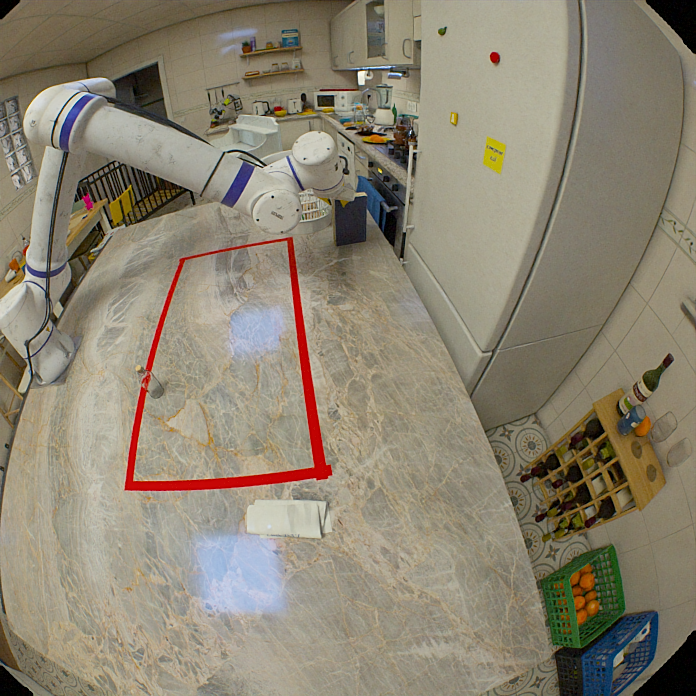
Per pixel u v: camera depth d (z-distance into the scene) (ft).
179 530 1.518
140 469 1.775
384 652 1.028
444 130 2.300
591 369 3.227
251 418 2.057
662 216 1.624
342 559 1.434
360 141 5.569
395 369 2.283
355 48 6.180
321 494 1.703
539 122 1.229
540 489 3.707
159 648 0.941
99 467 1.750
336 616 1.203
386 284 2.937
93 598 1.066
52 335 2.202
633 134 1.047
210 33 6.895
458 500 1.612
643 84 0.673
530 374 3.256
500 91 1.411
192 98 8.959
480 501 1.587
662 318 1.936
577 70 0.804
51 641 0.621
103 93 1.287
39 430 1.899
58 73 4.340
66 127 0.987
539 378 3.427
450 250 2.860
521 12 0.775
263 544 1.496
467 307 2.759
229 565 1.397
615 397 2.553
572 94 0.939
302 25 7.447
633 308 2.372
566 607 2.203
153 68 10.364
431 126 2.490
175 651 0.952
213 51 7.591
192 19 6.112
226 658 0.979
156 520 1.545
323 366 2.330
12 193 4.381
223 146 8.237
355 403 2.111
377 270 3.090
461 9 1.212
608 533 2.541
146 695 0.620
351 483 1.742
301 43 8.110
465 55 1.528
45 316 2.048
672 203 1.420
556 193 1.513
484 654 0.911
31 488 1.514
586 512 2.683
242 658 0.992
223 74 8.520
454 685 0.795
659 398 2.021
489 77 1.434
